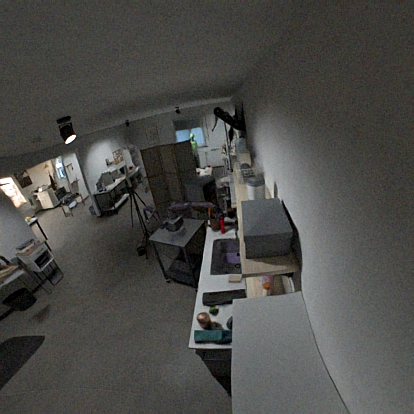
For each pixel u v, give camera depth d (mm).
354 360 290
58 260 3638
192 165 4676
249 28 403
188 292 2636
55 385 1599
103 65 467
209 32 406
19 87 466
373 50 199
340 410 341
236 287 1554
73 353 1801
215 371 1398
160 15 297
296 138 586
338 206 360
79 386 1545
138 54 468
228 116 2308
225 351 1092
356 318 274
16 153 2419
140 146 7574
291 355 429
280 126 756
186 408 1298
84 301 2546
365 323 254
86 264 3454
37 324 2205
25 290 2548
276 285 968
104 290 2784
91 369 1639
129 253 3662
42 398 1556
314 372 385
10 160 2641
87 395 1481
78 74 469
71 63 394
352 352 292
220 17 337
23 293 2413
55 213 6562
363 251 262
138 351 1793
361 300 261
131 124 7170
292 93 516
